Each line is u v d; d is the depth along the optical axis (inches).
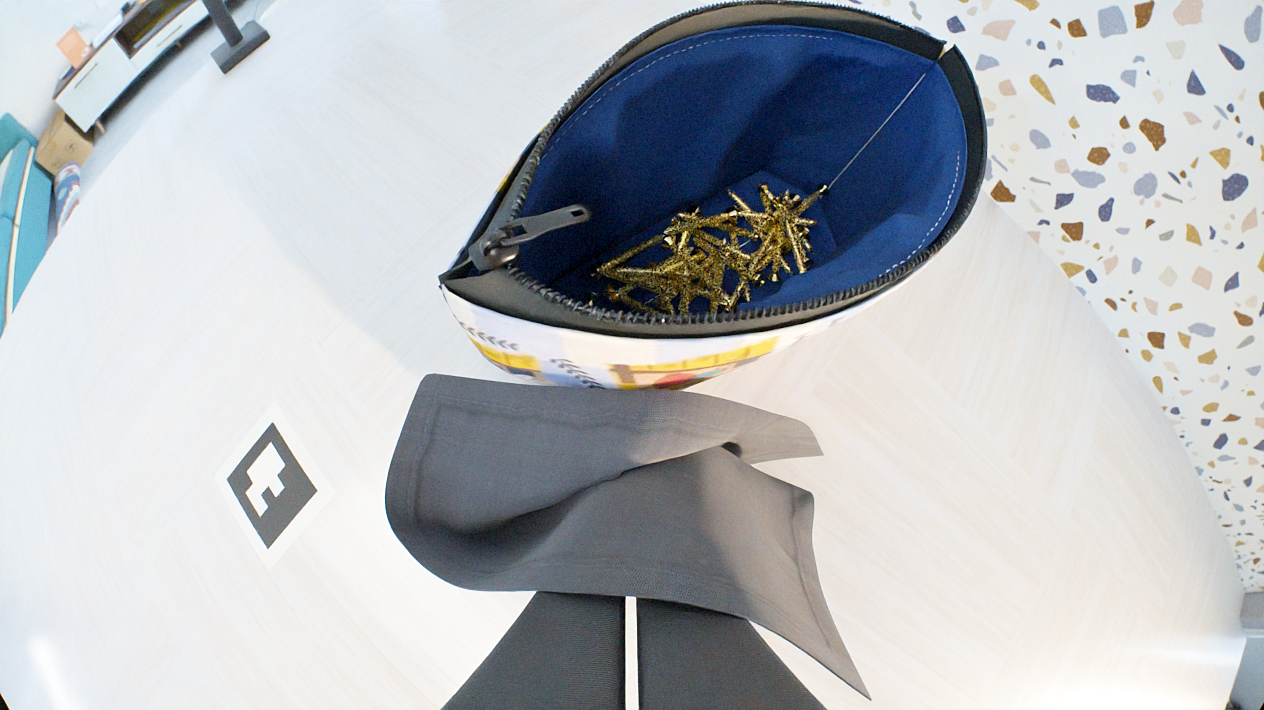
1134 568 6.81
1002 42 7.03
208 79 10.86
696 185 8.01
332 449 7.24
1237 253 4.35
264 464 6.98
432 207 9.03
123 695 4.17
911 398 8.21
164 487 6.45
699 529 3.48
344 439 7.32
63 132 37.78
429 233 8.81
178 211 8.81
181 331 7.69
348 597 6.36
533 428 4.42
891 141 6.93
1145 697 5.16
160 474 6.53
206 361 7.53
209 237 8.56
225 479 6.76
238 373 7.52
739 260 8.45
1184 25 2.99
